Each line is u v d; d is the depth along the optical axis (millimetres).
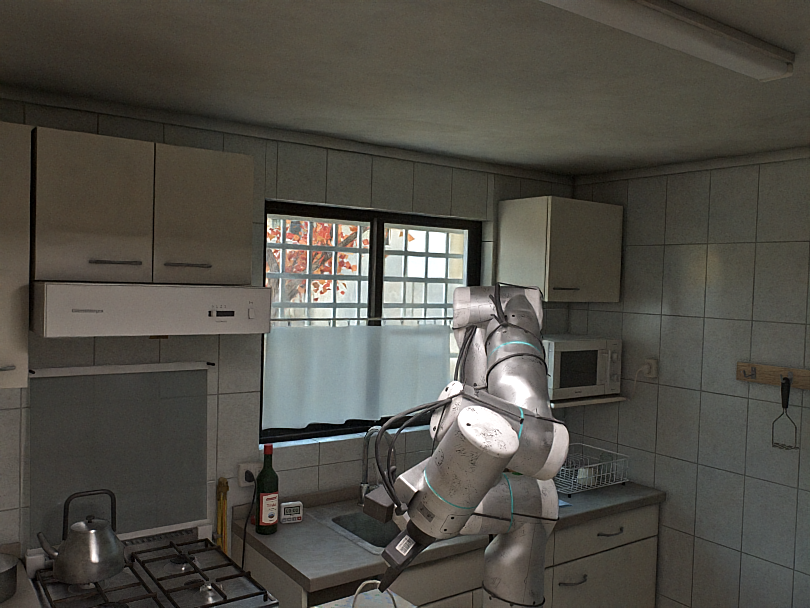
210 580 2130
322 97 2102
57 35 1619
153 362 2361
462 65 1750
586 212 3092
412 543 1103
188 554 2232
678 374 3030
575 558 2777
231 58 1751
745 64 1521
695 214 2969
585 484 3038
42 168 1856
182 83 1995
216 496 2510
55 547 2150
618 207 3215
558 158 2992
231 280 2169
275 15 1454
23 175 1831
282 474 2655
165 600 1991
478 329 1455
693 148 2692
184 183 2072
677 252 3037
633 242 3219
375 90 2006
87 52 1739
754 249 2764
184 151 2068
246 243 2192
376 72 1832
